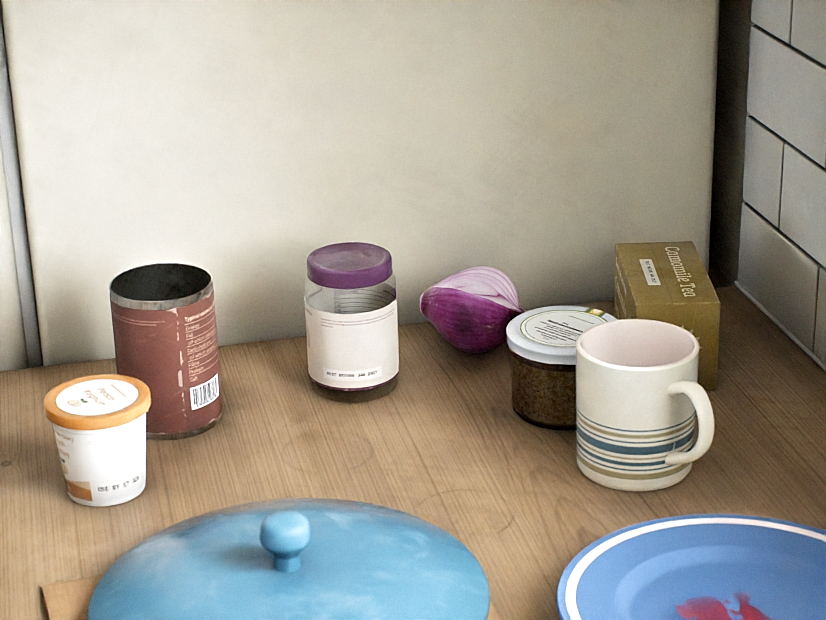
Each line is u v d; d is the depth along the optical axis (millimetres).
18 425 1317
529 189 1457
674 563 1086
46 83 1335
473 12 1389
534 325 1299
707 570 1083
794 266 1406
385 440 1281
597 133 1452
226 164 1391
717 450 1255
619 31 1422
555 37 1412
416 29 1384
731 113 1521
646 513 1177
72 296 1403
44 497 1217
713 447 1259
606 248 1494
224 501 1206
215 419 1306
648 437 1185
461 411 1320
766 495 1195
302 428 1302
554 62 1420
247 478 1234
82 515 1193
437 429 1295
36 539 1166
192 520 1146
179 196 1392
